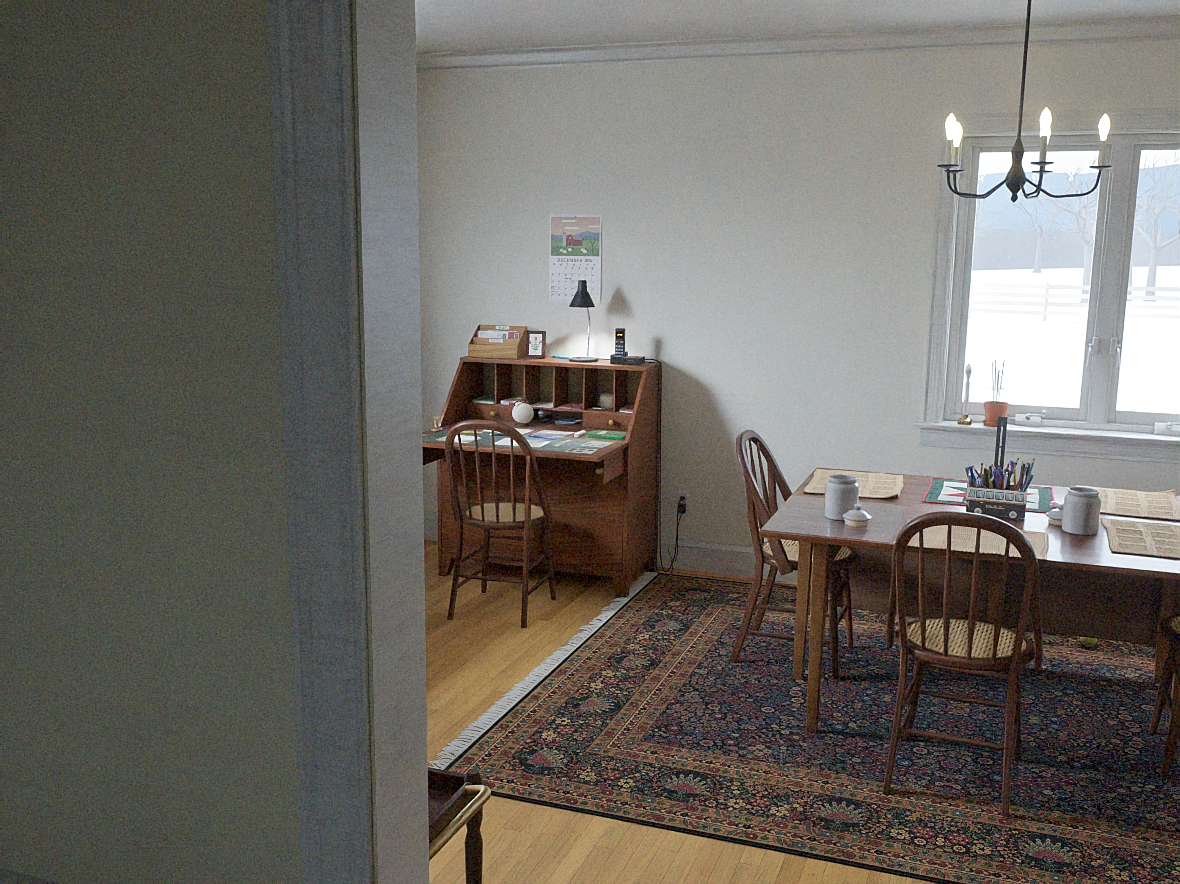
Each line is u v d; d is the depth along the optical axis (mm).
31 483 1395
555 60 5600
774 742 3881
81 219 1299
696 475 5744
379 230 1207
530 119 5734
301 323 1205
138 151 1256
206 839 1392
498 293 5957
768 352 5509
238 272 1236
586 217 5713
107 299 1306
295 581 1257
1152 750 3854
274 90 1162
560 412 5901
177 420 1300
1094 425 5123
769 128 5329
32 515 1403
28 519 1406
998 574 4591
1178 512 4069
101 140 1271
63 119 1284
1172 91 4729
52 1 1262
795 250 5382
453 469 5022
